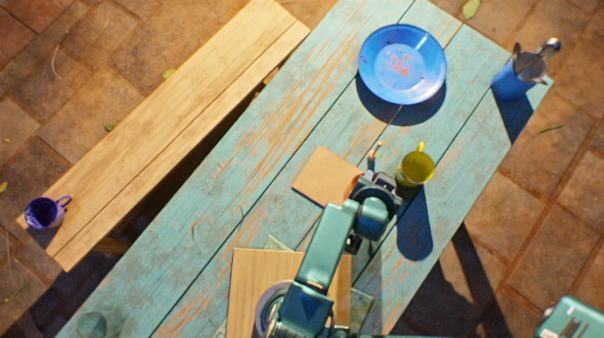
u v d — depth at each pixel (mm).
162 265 959
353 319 933
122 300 939
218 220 985
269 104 1058
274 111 1054
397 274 960
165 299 941
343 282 944
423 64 1088
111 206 1282
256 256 956
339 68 1085
